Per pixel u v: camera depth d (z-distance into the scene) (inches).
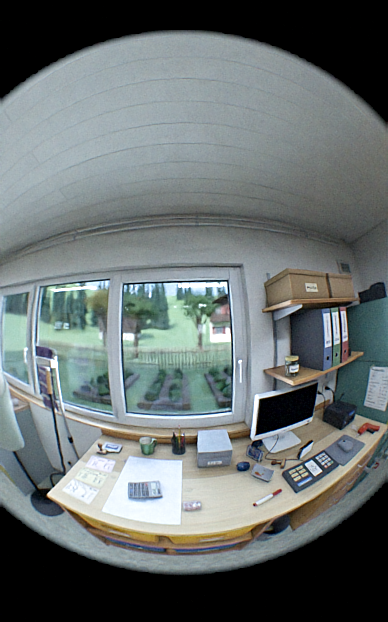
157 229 39.25
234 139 16.81
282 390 24.33
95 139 14.51
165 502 9.98
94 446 22.17
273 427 21.97
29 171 14.15
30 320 36.23
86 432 28.58
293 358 23.21
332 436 14.60
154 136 16.71
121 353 35.91
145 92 7.48
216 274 38.03
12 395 27.82
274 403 23.18
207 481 14.90
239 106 9.66
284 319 34.44
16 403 23.82
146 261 37.44
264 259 37.49
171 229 39.19
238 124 13.39
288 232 37.78
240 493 10.56
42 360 23.25
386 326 14.05
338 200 22.72
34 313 37.34
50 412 29.11
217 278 37.97
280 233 39.30
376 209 16.00
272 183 25.88
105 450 21.24
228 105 9.86
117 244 38.58
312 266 37.32
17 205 20.85
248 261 37.34
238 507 7.54
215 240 38.47
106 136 14.63
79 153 16.27
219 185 29.22
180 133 16.42
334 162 12.79
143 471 17.41
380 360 14.30
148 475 16.43
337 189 19.46
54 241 39.80
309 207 30.02
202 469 18.40
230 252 37.80
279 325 34.18
